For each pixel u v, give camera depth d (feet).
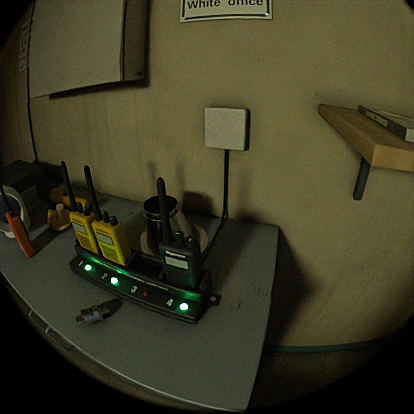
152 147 1.819
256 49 1.344
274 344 2.615
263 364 2.515
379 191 1.438
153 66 1.563
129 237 1.568
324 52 1.226
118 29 1.192
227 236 1.640
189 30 1.397
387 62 1.095
